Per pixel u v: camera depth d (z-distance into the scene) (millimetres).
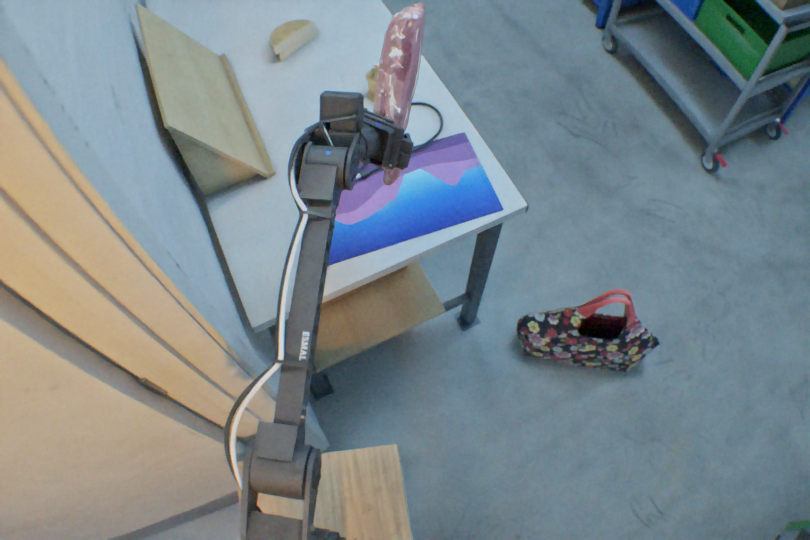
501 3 2711
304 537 624
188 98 1160
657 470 1780
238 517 1725
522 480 1782
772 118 2235
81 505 1028
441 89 1426
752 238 2154
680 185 2257
